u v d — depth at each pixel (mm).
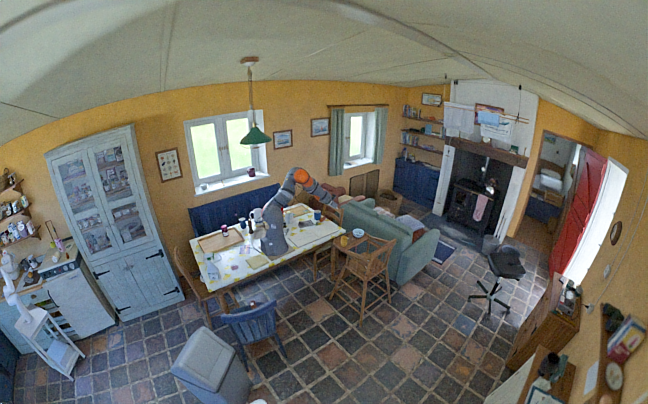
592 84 542
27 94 602
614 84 341
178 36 962
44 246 1509
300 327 2250
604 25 147
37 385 749
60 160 1242
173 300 2381
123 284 1932
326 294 2673
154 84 1685
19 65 350
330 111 3473
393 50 1795
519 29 527
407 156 5003
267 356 1928
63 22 365
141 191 1847
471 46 1187
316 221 2586
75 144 1303
